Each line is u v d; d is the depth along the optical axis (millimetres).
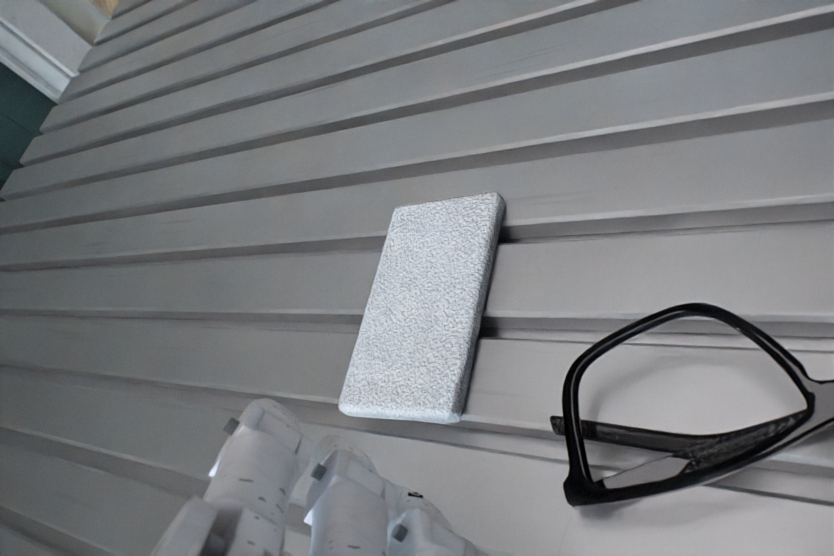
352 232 298
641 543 171
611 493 165
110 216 467
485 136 281
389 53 356
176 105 481
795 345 186
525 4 312
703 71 235
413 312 241
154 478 308
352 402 236
